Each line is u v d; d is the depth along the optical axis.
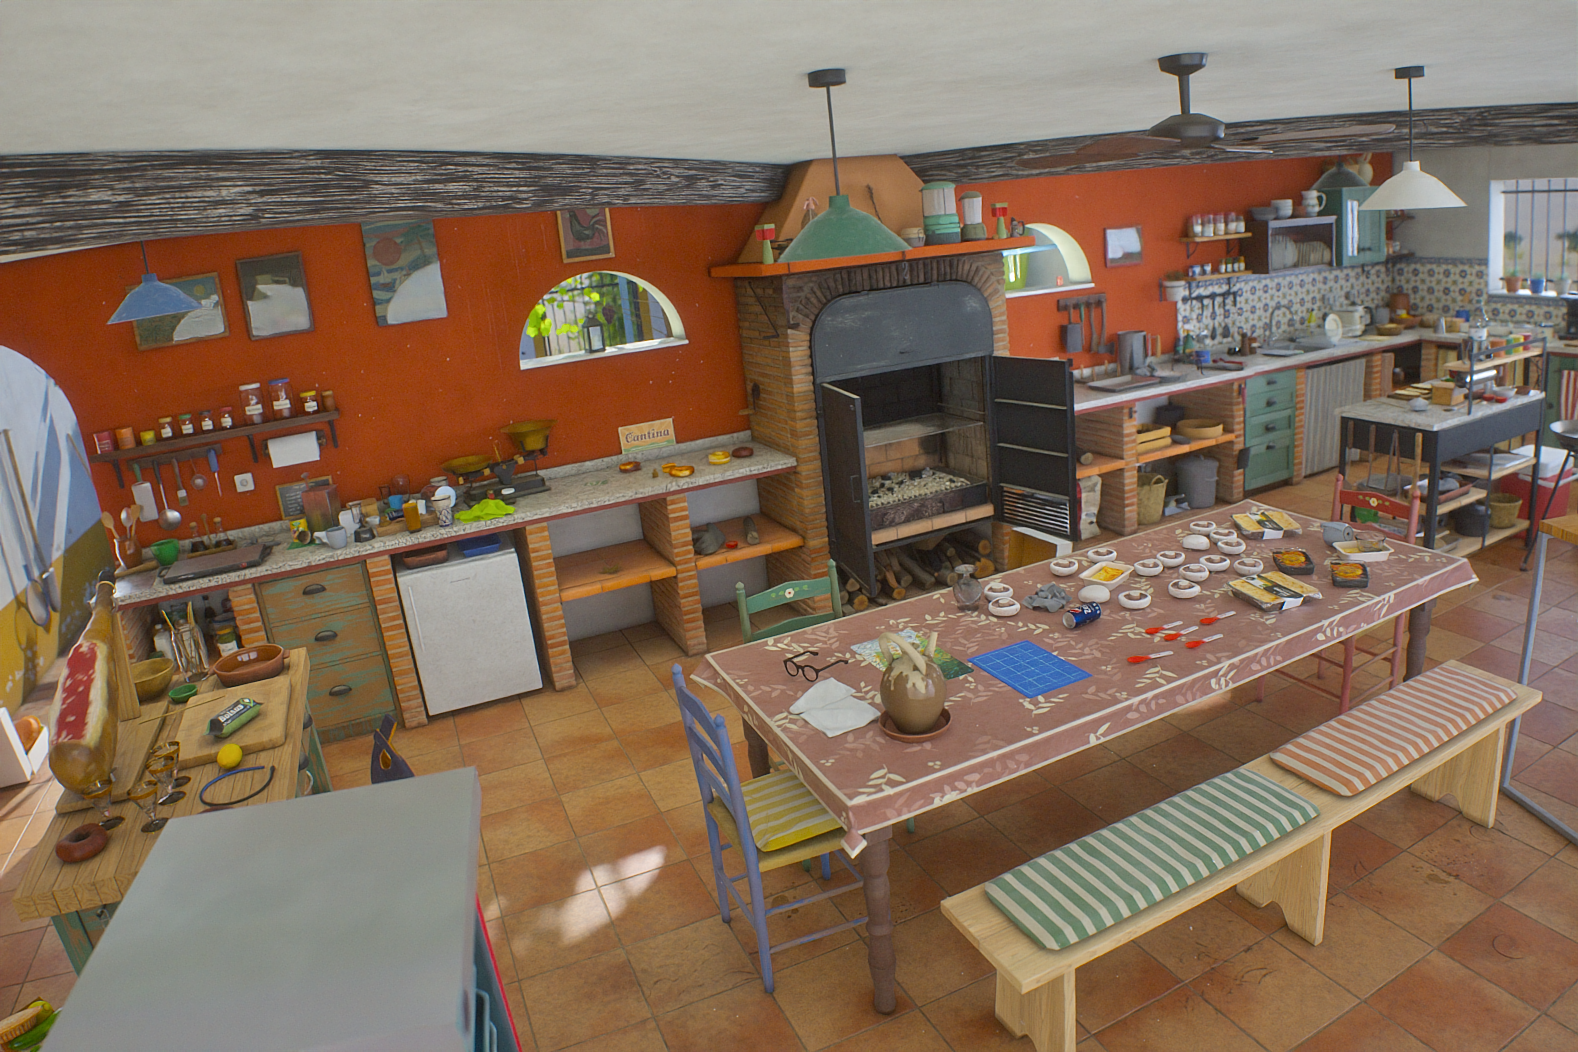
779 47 1.847
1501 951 2.241
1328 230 6.554
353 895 1.424
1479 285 6.641
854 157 4.947
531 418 4.865
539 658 4.993
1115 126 4.368
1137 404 6.432
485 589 4.343
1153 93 3.116
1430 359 6.612
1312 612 2.792
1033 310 5.947
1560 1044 1.914
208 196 2.067
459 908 1.379
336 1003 1.190
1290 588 2.900
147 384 4.118
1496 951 2.245
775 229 4.849
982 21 1.757
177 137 1.839
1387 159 7.062
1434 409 4.471
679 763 3.827
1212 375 5.815
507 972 2.716
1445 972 2.220
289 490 4.458
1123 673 2.595
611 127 2.763
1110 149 2.165
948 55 2.113
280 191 2.249
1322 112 4.143
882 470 5.602
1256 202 6.548
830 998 2.507
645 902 2.992
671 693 4.448
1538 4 1.681
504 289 4.684
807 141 3.881
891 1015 2.421
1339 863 2.720
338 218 2.432
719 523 5.338
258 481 4.399
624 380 5.017
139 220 1.913
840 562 4.883
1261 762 2.577
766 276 4.822
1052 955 1.989
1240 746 3.437
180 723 2.534
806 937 2.558
